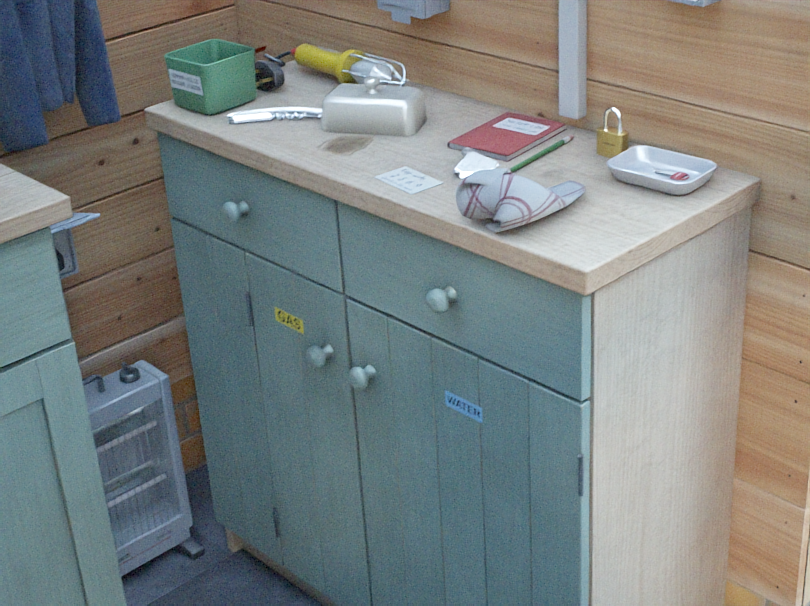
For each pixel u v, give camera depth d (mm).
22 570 2004
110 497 2496
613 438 1703
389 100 1949
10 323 1851
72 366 1945
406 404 1912
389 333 1880
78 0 2102
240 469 2366
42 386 1920
